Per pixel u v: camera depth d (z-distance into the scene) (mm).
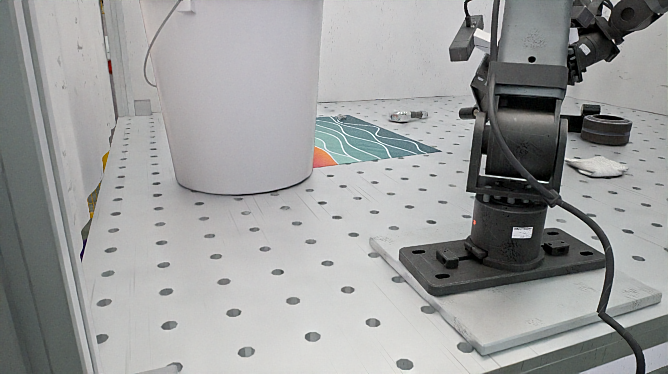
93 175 661
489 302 385
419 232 514
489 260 419
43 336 207
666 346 426
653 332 390
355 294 415
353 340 355
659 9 789
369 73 1419
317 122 1112
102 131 831
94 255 478
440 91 1526
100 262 465
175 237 521
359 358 336
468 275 407
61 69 498
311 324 373
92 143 670
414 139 964
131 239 514
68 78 582
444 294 395
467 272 412
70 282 208
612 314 380
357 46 1374
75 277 228
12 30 167
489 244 420
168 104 628
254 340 354
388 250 473
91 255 478
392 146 905
